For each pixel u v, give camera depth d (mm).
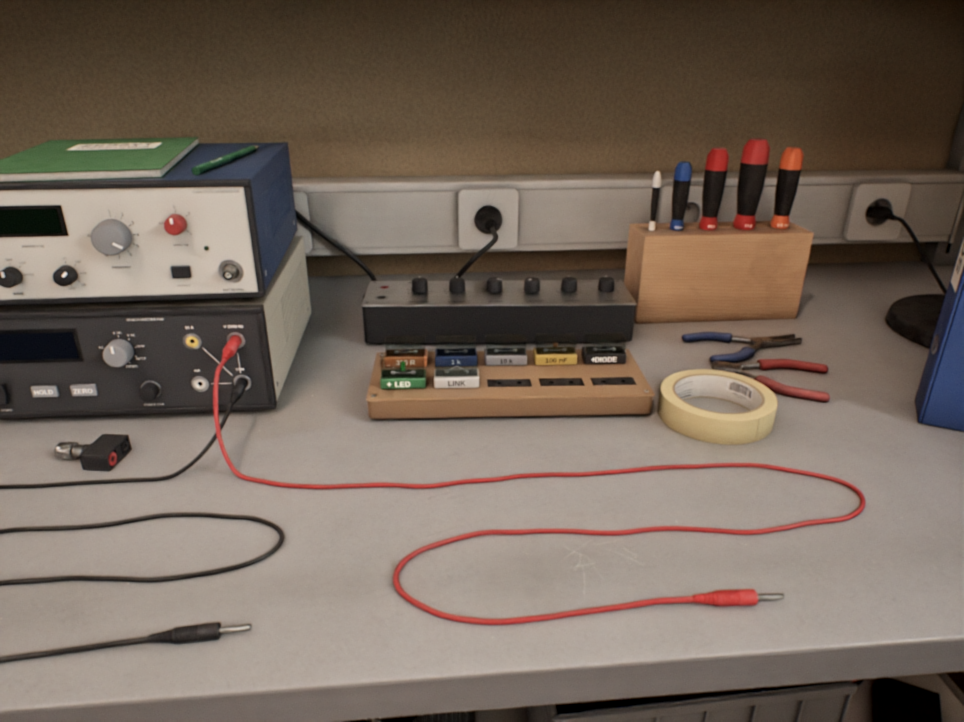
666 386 672
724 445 623
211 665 404
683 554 492
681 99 1002
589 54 966
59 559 485
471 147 1003
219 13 903
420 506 541
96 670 401
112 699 383
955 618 439
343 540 504
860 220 1032
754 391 670
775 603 450
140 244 595
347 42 931
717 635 426
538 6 934
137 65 919
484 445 622
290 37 922
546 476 577
